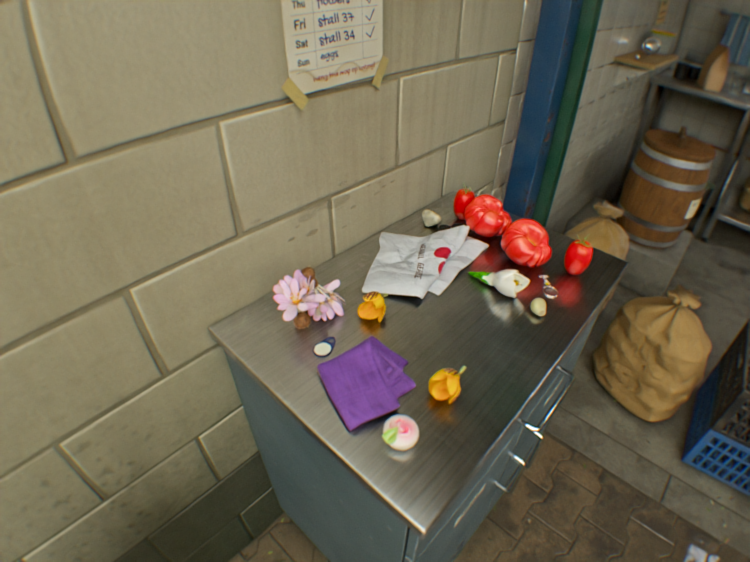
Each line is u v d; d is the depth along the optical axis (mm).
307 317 733
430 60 880
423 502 508
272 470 1010
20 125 408
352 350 665
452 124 1047
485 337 734
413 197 1056
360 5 675
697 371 1374
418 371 670
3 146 403
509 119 1265
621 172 2912
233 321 746
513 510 1301
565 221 2275
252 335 721
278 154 696
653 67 1690
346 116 772
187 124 561
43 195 458
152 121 521
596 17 1027
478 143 1187
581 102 1684
